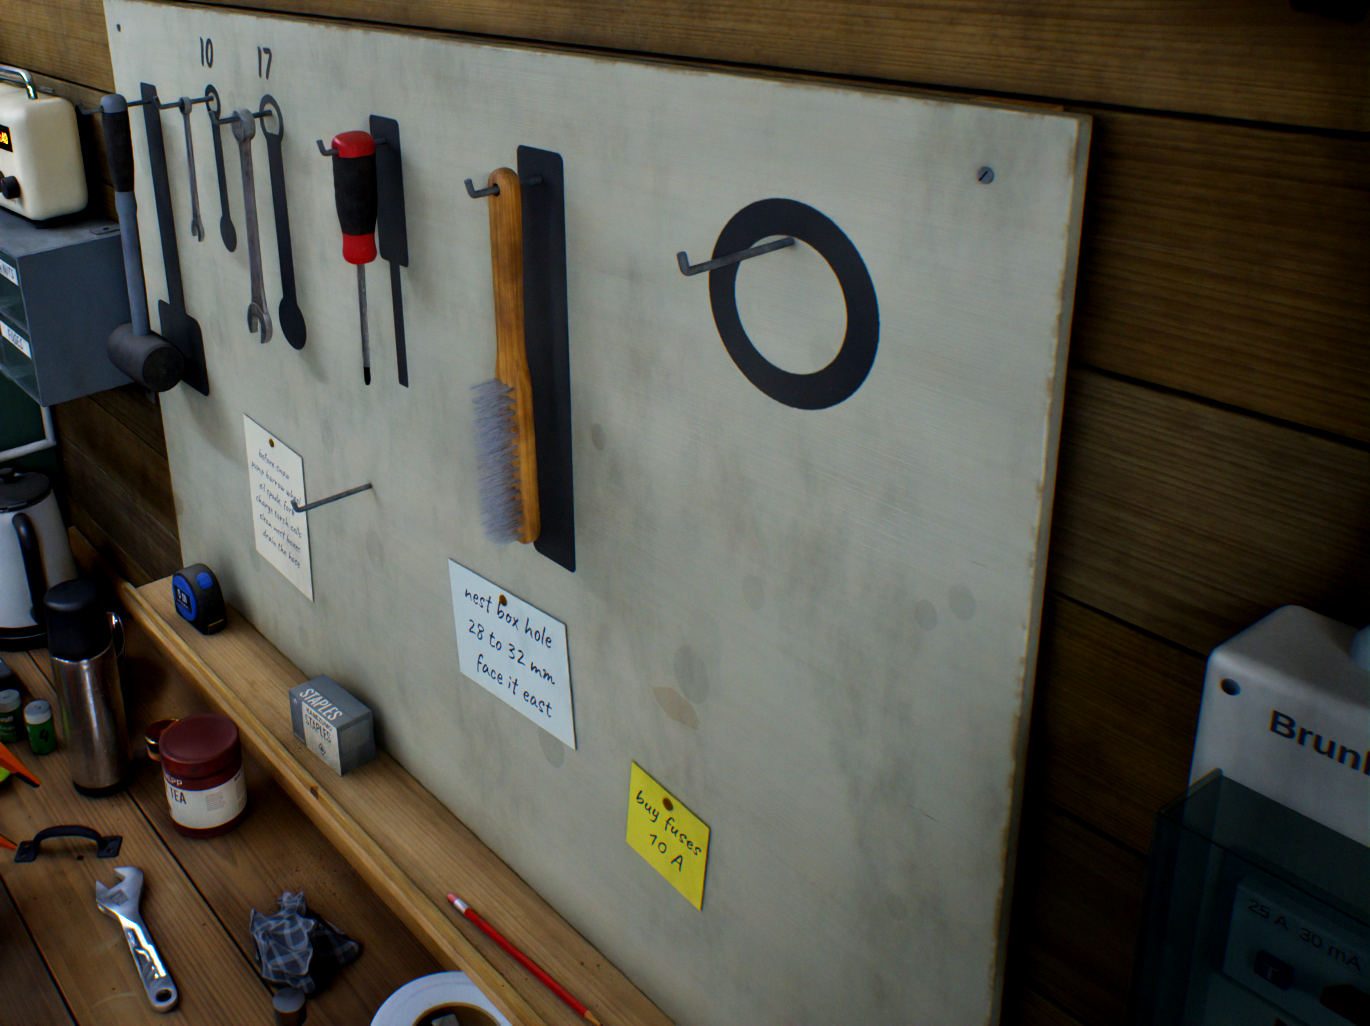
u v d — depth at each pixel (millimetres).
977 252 616
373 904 1433
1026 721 665
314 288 1205
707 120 741
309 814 1564
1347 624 536
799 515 754
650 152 787
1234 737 527
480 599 1081
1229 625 582
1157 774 630
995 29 608
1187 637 600
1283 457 546
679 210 777
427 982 1195
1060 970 706
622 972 1036
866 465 704
